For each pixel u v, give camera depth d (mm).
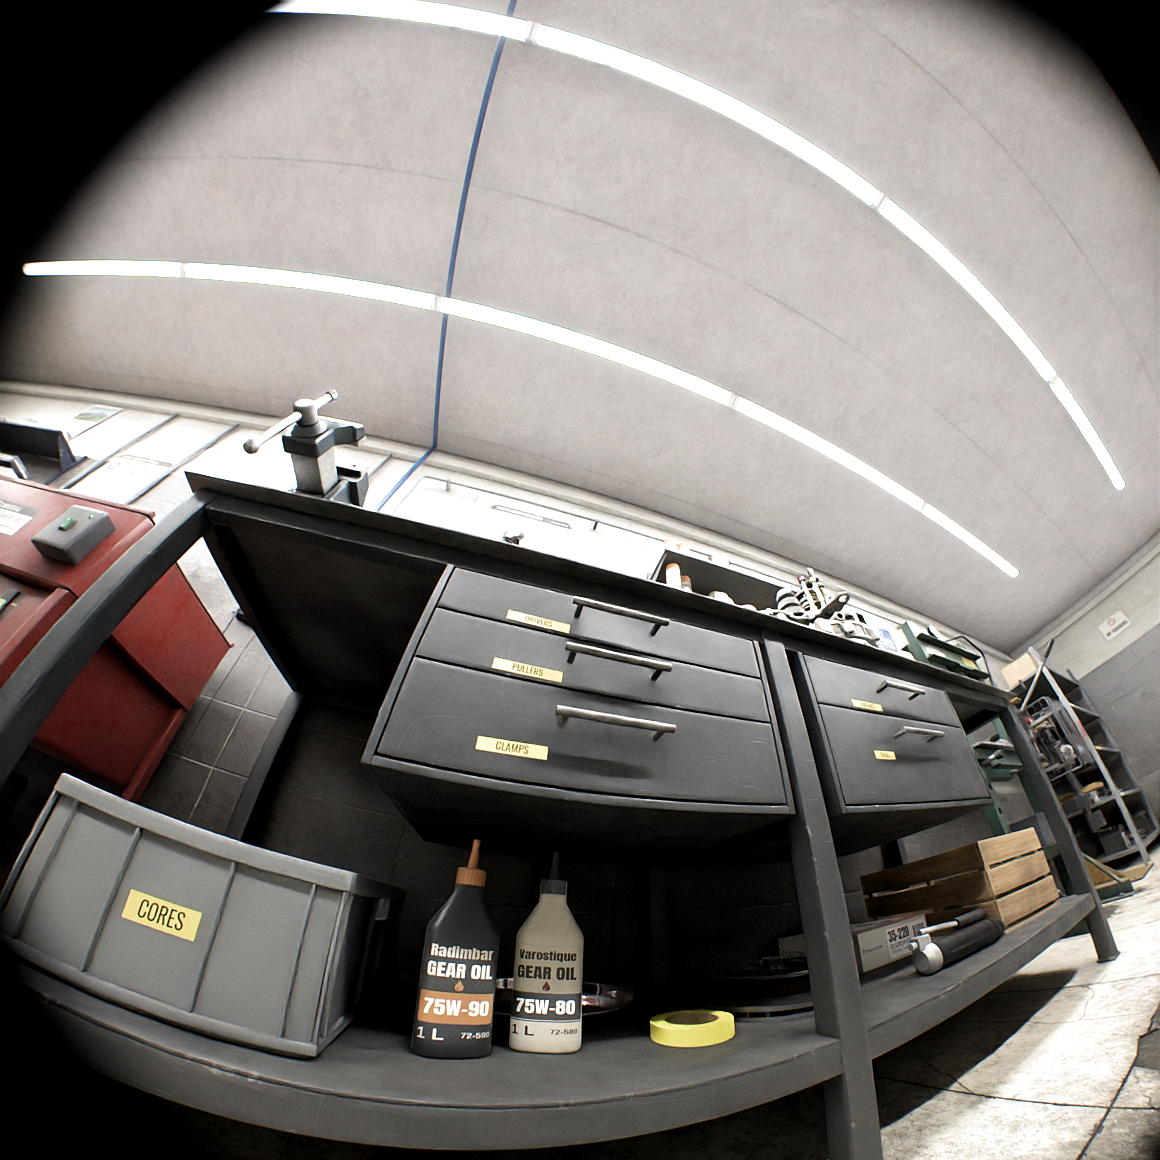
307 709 923
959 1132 244
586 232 1212
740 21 576
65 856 157
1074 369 1447
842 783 593
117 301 842
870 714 739
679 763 511
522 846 700
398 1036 307
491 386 1713
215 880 243
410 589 666
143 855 211
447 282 1251
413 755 382
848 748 651
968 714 1195
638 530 2162
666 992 700
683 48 664
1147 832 1757
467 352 1566
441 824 573
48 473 751
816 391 1773
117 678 467
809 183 1039
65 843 162
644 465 2119
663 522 2245
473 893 422
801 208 1122
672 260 1317
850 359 1628
